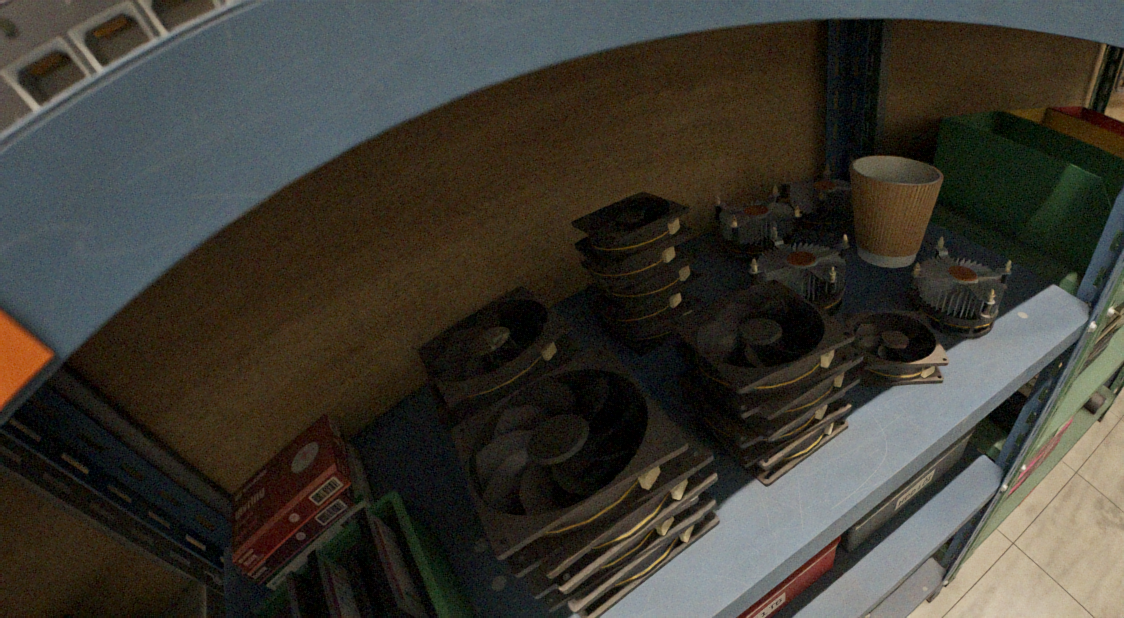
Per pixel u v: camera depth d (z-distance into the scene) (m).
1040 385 0.617
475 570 0.348
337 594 0.266
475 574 0.346
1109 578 1.206
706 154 0.503
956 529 0.748
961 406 0.400
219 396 0.313
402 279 0.387
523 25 0.057
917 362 0.392
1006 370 0.422
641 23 0.068
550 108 0.356
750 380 0.282
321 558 0.270
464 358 0.372
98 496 0.244
